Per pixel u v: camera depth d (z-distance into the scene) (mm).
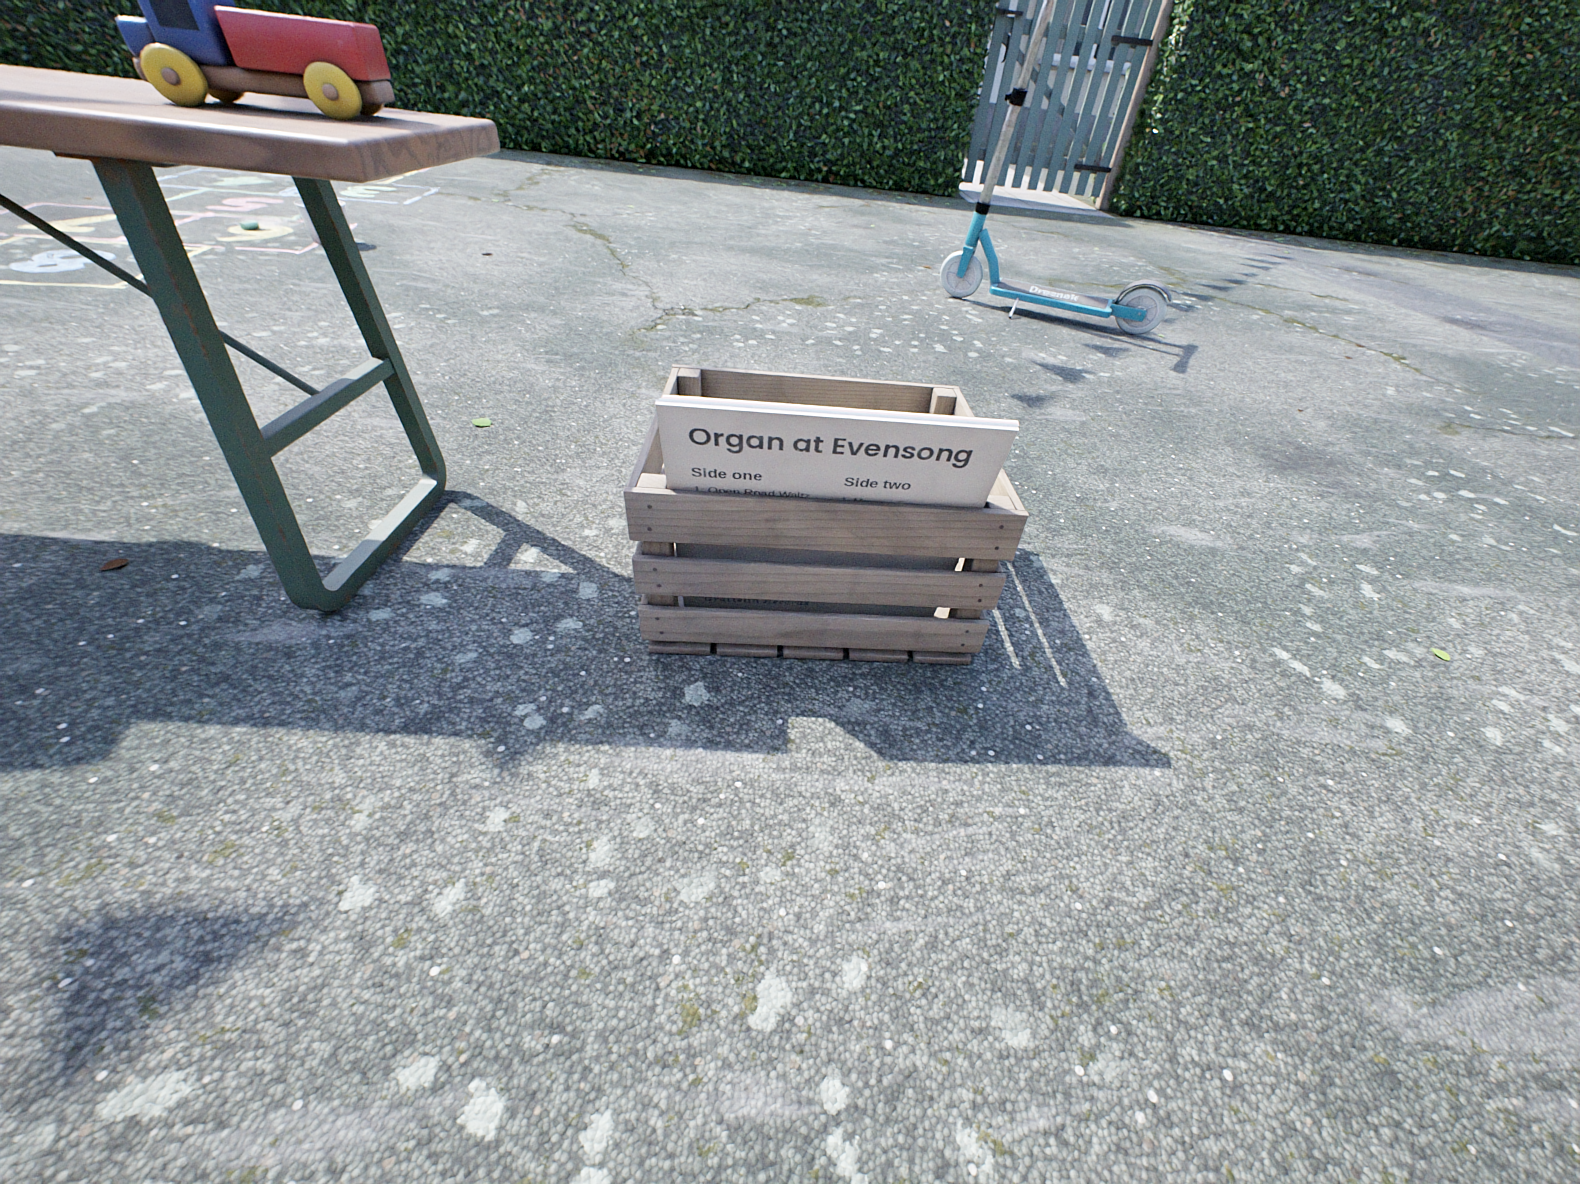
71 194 2122
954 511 620
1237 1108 447
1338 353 2060
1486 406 1767
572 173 3506
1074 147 4242
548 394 1255
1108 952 522
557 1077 425
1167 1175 415
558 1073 426
